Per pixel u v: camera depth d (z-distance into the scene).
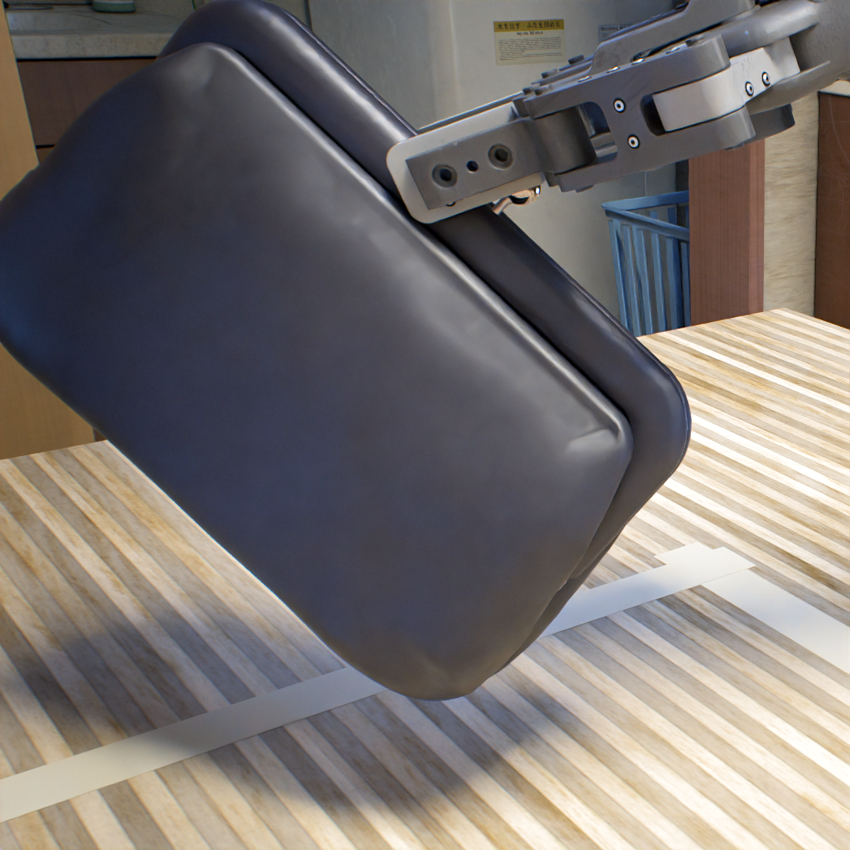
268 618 0.554
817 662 0.525
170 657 0.526
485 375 0.388
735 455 0.720
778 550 0.615
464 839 0.426
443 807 0.441
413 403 0.388
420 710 0.492
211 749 0.470
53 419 1.137
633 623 0.551
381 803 0.443
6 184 1.071
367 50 2.777
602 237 2.909
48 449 1.141
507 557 0.387
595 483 0.386
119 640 0.538
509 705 0.495
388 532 0.391
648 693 0.503
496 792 0.448
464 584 0.390
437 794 0.447
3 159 1.066
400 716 0.489
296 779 0.455
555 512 0.385
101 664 0.522
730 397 0.804
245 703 0.496
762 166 1.587
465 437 0.387
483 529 0.387
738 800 0.445
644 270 1.909
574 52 2.747
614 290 2.967
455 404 0.387
